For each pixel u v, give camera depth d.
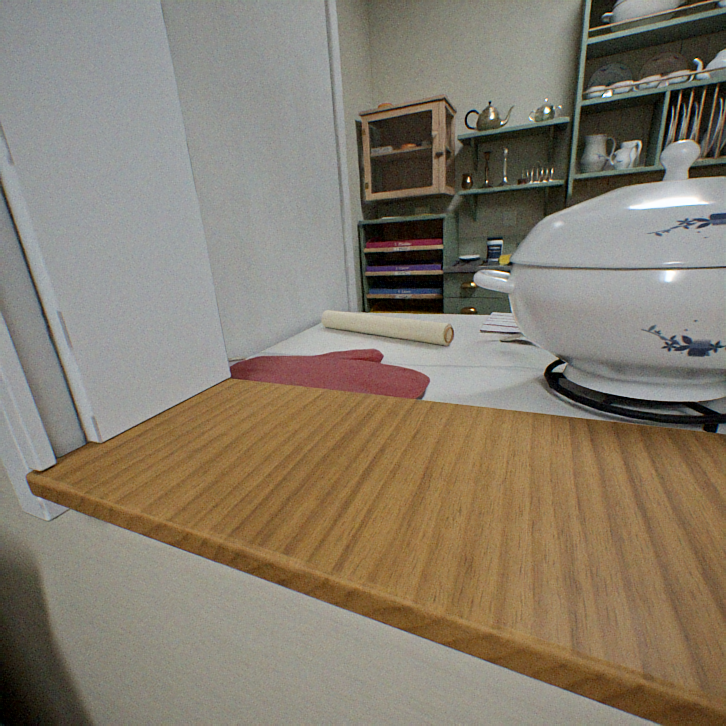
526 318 0.395
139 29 0.320
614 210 0.325
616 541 0.187
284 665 0.314
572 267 0.337
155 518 0.227
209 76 0.567
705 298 0.288
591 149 2.070
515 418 0.310
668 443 0.262
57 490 0.266
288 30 0.728
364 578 0.177
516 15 2.152
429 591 0.168
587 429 0.287
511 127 2.127
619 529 0.194
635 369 0.344
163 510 0.232
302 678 0.309
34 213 0.263
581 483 0.229
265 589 0.290
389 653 0.256
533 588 0.166
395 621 0.170
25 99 0.254
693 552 0.178
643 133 2.085
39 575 0.478
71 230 0.284
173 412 0.367
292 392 0.393
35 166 0.262
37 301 0.285
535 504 0.215
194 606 0.343
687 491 0.217
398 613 0.168
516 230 2.491
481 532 0.199
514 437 0.283
